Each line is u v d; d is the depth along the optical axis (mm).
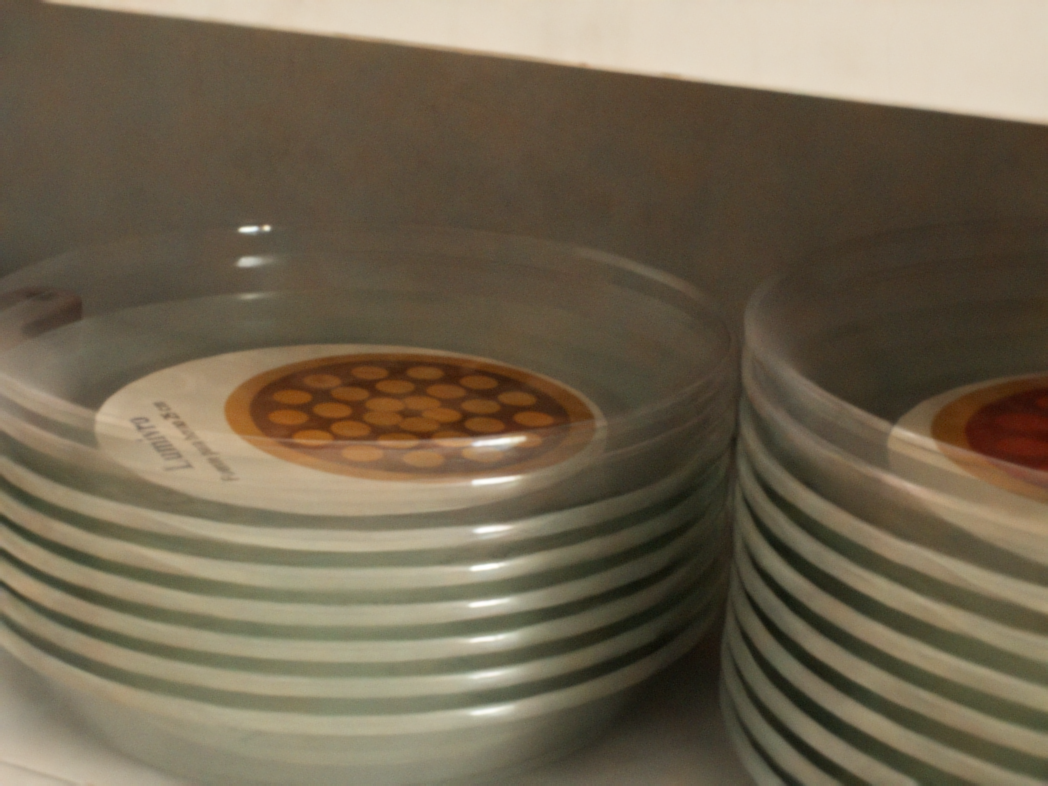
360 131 1280
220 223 1339
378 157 1279
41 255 1406
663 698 923
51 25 1356
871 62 612
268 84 1299
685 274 1213
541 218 1243
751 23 625
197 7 704
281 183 1313
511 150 1240
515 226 1251
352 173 1289
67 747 866
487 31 662
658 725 900
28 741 869
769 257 1189
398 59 1256
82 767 851
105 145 1362
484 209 1257
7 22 1370
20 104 1382
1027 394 854
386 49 1258
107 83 1349
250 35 1295
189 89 1324
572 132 1221
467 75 1240
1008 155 1117
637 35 641
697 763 871
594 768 864
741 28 626
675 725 900
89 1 722
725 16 628
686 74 638
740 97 1172
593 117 1213
